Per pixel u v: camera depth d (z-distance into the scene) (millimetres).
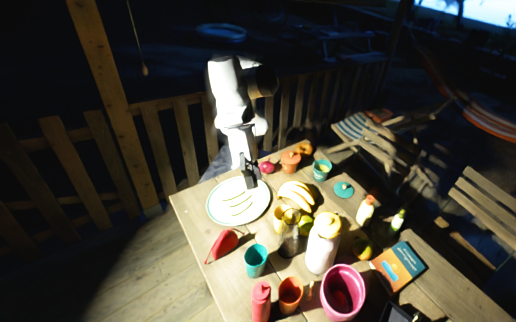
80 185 1283
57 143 1135
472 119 2249
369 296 840
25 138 1072
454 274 960
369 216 1029
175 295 1331
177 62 3819
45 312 1184
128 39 4253
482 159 3016
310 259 844
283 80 1924
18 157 1064
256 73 696
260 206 1049
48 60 3176
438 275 945
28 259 1277
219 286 787
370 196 1015
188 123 1537
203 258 848
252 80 691
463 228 2066
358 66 2558
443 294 889
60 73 2969
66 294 1254
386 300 839
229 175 1179
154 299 1300
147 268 1418
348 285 812
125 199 1488
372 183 1704
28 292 1234
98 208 1402
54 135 1114
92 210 1384
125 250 1472
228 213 1004
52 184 1745
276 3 9085
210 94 1548
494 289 1671
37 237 1273
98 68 1104
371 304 820
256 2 8482
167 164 1569
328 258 819
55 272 1322
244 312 742
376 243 1014
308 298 786
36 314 1172
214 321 1267
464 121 3858
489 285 1688
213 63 595
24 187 1127
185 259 1488
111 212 1483
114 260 1418
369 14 7636
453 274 959
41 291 1246
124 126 1288
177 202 1010
